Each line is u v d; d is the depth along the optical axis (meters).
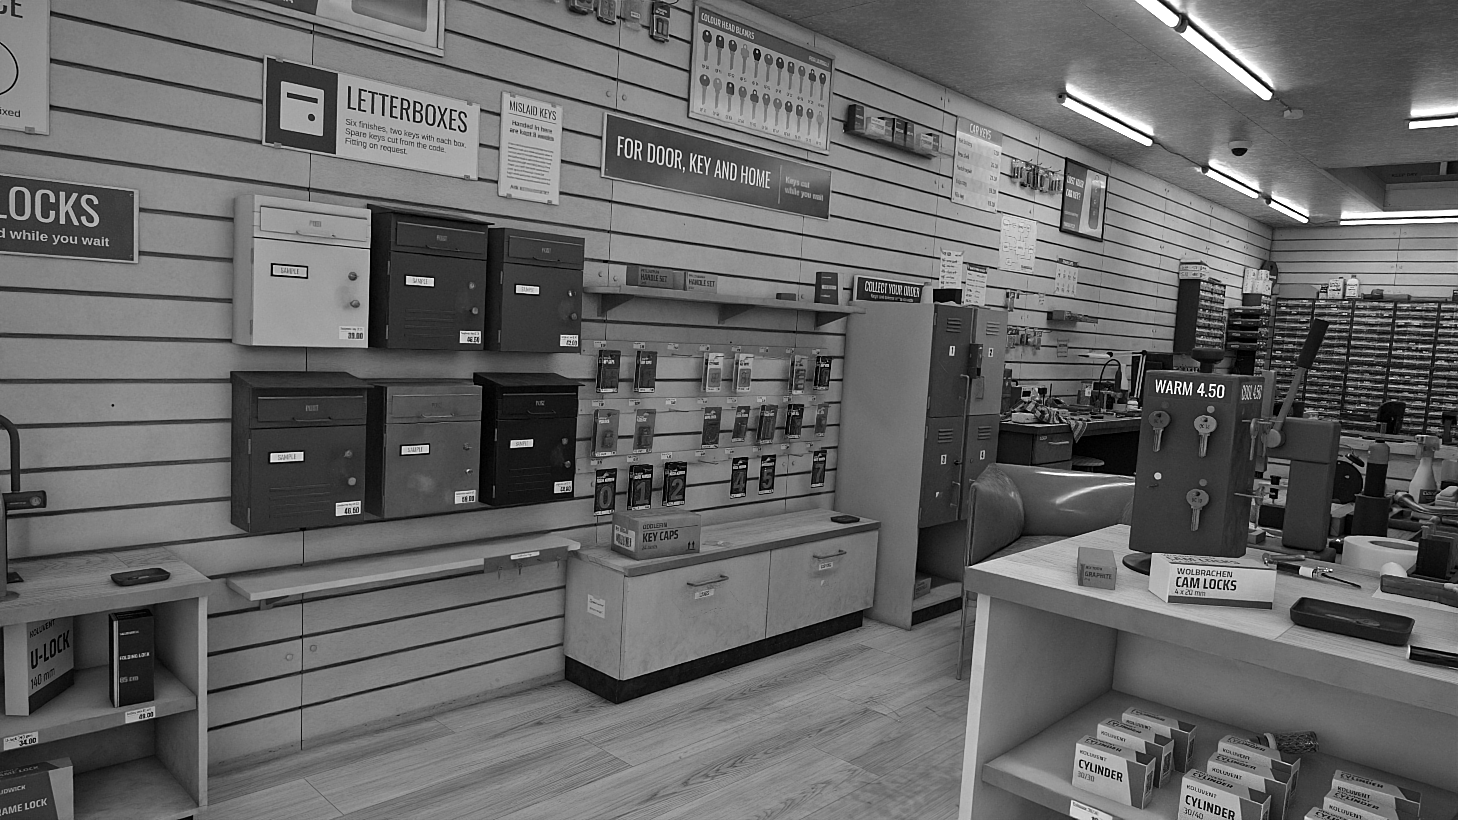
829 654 3.633
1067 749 1.422
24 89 1.994
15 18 1.969
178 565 2.136
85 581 1.975
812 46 3.796
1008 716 1.395
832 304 3.852
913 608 3.986
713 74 3.428
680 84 3.330
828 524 3.819
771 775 2.616
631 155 3.196
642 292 3.052
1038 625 1.436
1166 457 1.308
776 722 2.974
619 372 3.268
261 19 2.334
